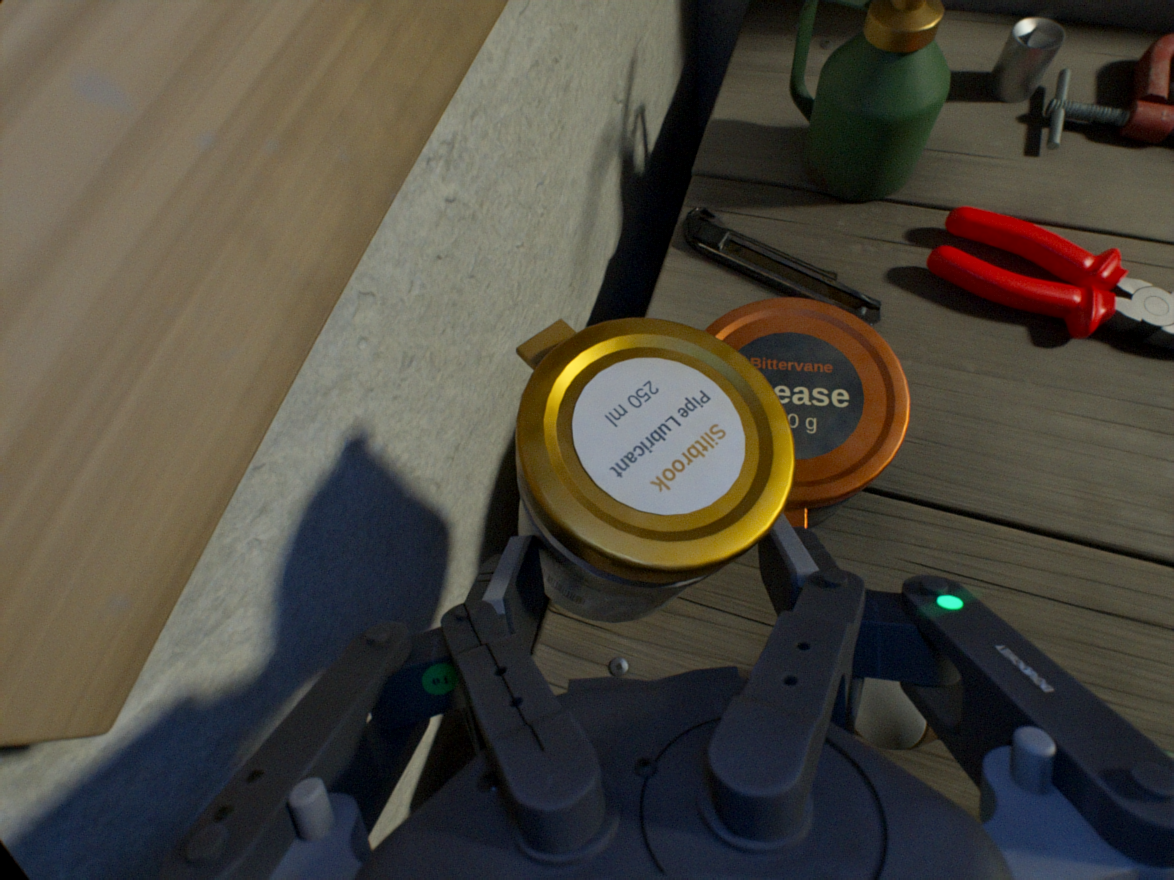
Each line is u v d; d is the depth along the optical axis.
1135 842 0.065
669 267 0.392
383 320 0.206
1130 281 0.324
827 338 0.265
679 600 0.309
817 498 0.237
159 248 0.093
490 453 0.320
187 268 0.098
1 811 0.115
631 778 0.080
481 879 0.068
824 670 0.088
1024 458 0.312
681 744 0.085
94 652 0.098
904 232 0.378
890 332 0.352
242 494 0.163
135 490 0.099
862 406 0.250
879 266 0.370
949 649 0.100
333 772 0.093
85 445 0.089
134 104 0.084
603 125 0.365
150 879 0.159
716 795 0.071
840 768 0.078
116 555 0.098
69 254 0.081
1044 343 0.336
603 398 0.148
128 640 0.103
